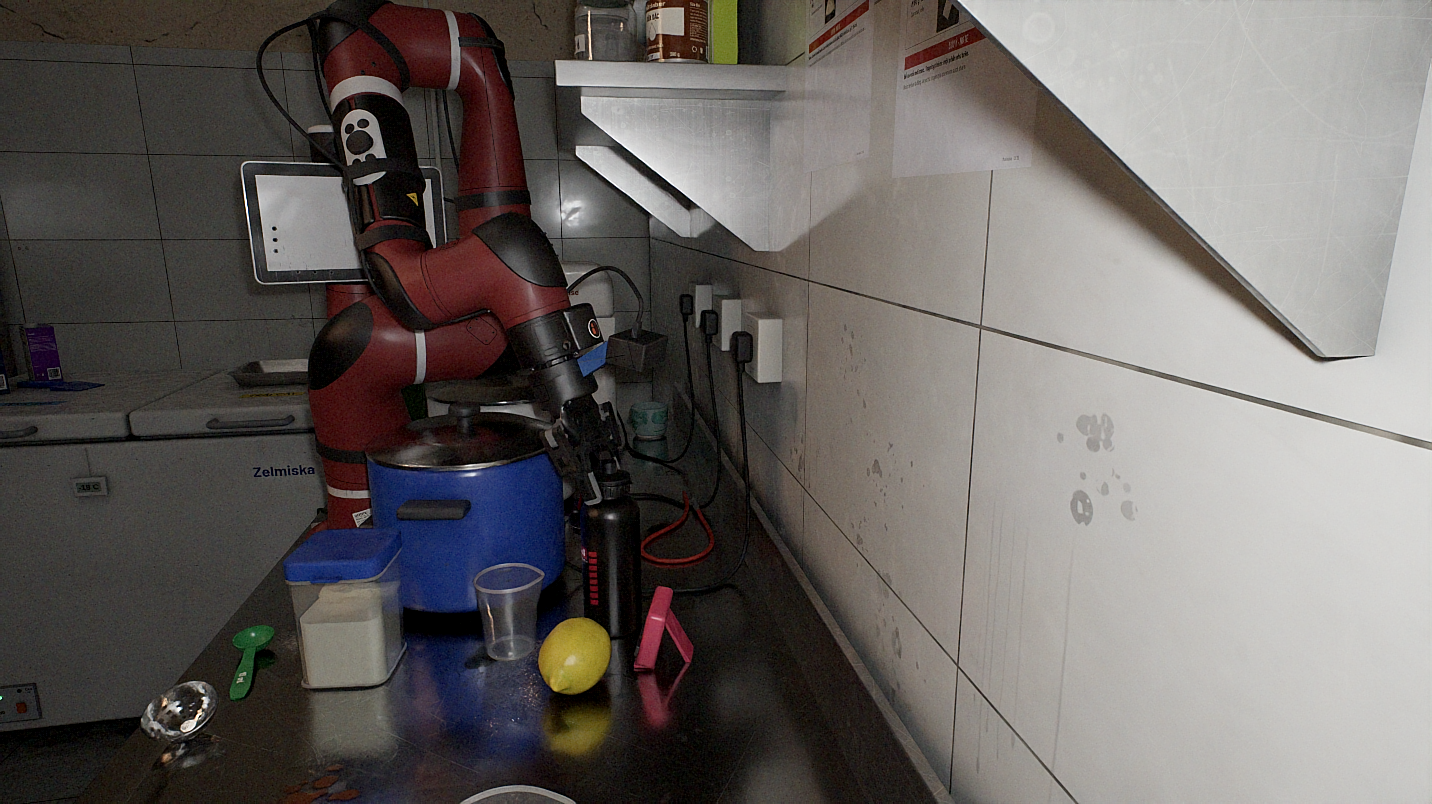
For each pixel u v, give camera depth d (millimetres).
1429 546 264
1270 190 259
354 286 1159
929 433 625
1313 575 305
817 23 853
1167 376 373
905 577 683
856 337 776
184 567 2053
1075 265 437
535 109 2598
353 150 977
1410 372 267
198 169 2475
